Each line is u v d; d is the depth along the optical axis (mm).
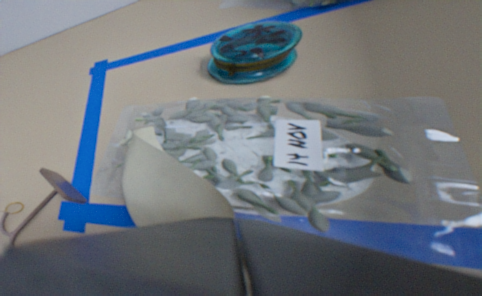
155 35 341
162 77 280
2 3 490
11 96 445
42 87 408
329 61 196
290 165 123
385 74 171
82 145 274
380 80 170
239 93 218
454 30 167
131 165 152
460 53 157
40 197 257
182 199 113
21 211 258
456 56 157
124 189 158
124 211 202
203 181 97
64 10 478
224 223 58
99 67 359
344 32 205
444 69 156
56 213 234
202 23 306
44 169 228
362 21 204
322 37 212
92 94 326
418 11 186
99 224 205
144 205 144
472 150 129
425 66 162
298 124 133
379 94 165
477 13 167
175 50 299
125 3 443
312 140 125
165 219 134
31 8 488
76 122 306
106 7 457
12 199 276
